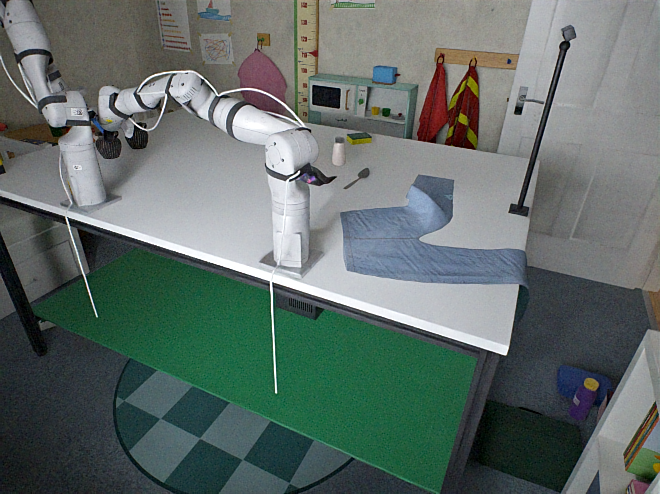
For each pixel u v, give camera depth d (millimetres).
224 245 1199
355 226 1314
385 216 1379
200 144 1944
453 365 1724
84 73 3261
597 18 2096
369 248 1205
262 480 1529
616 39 2104
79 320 1878
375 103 2920
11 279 1785
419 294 1034
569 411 1817
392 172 1723
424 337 986
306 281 1065
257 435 1682
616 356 2127
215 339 1805
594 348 2171
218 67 3343
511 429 1695
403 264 1140
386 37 2723
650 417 1123
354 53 2852
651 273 2559
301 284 1062
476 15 2463
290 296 1111
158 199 1438
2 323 2184
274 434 1688
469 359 1755
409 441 1426
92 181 1333
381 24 2701
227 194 1491
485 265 1149
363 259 1155
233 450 1624
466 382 1650
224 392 1572
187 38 3343
